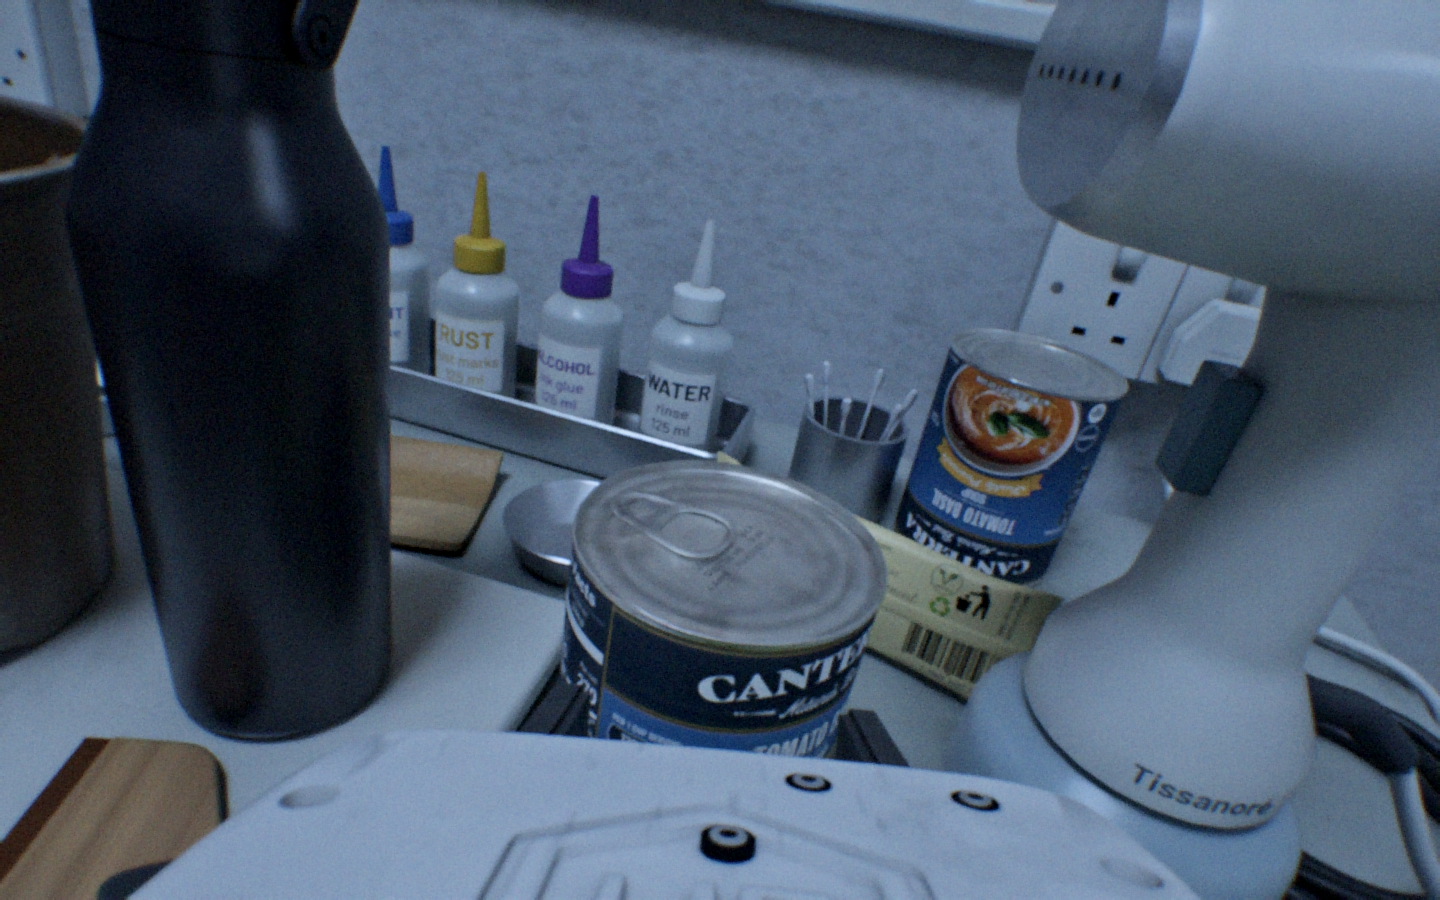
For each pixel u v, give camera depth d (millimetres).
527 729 142
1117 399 394
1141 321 471
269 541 225
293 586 235
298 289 197
